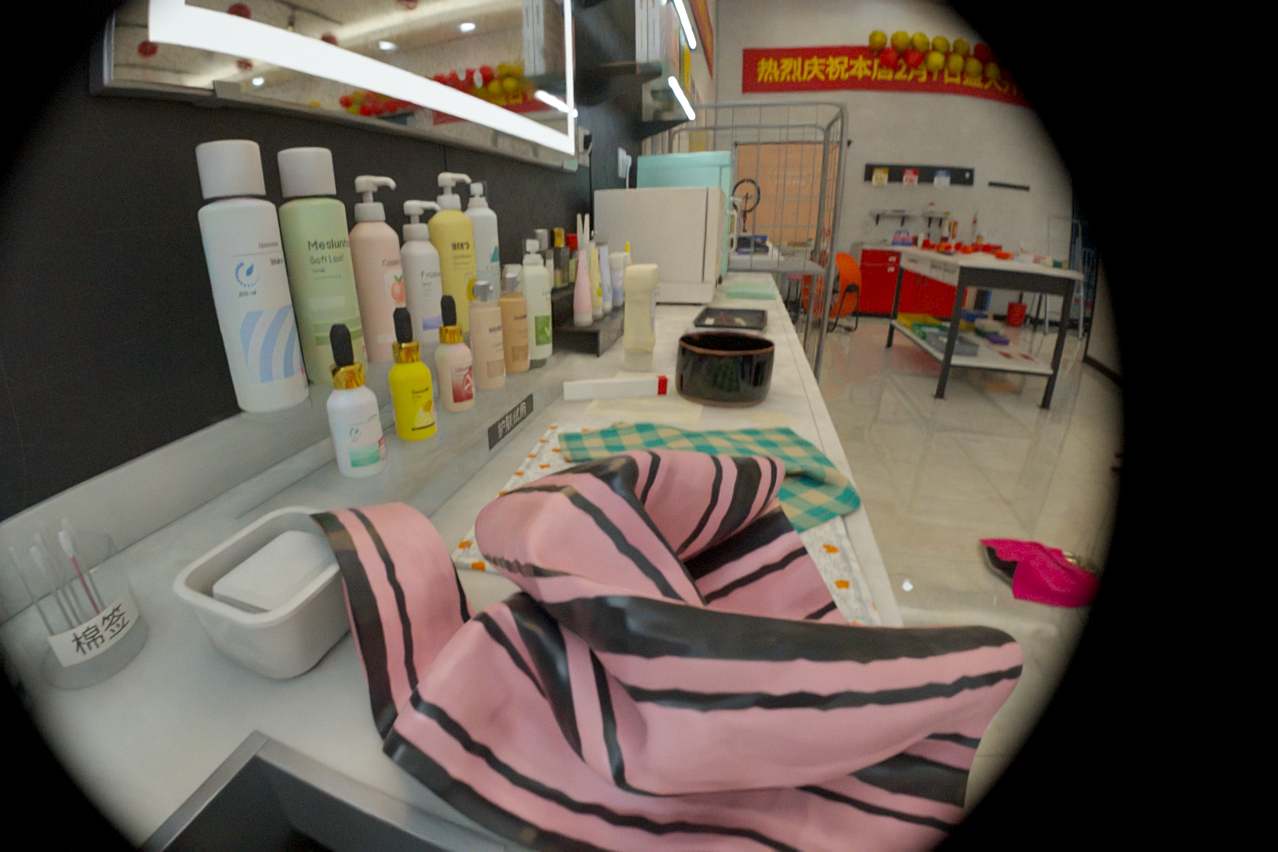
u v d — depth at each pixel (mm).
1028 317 4890
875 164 5243
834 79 5095
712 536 245
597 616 162
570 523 196
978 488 1949
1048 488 1892
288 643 228
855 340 4449
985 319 3568
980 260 2700
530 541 190
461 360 448
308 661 241
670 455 222
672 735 142
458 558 327
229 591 245
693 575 280
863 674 153
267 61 383
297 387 360
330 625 253
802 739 145
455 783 169
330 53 443
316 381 411
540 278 602
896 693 150
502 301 554
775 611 262
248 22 357
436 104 612
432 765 167
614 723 167
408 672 235
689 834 160
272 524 296
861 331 4798
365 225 435
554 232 880
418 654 242
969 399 2936
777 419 536
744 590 262
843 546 319
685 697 144
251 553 283
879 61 4848
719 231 1250
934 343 3148
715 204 1148
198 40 322
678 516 231
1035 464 2098
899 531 1721
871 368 3614
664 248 1225
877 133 5138
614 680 179
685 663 148
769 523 266
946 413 2737
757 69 5342
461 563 324
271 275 328
